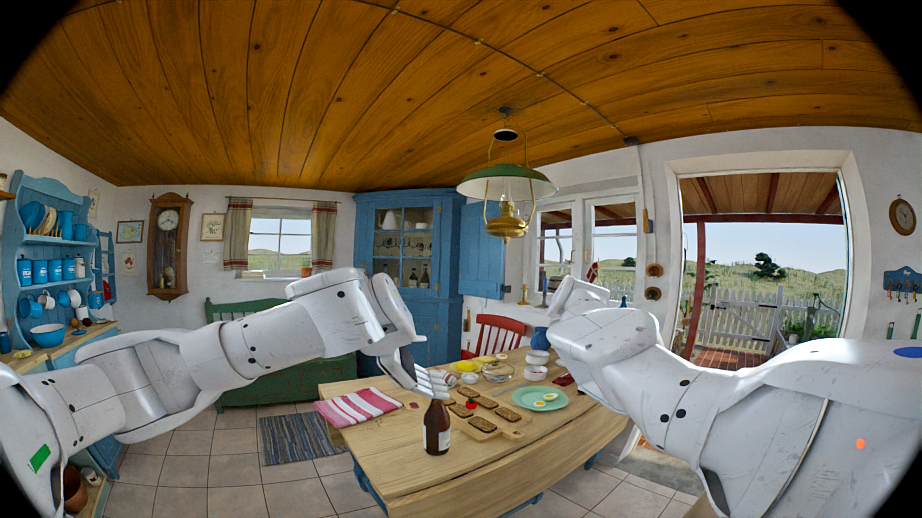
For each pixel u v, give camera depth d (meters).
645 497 0.752
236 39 0.323
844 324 0.400
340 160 1.427
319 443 1.269
